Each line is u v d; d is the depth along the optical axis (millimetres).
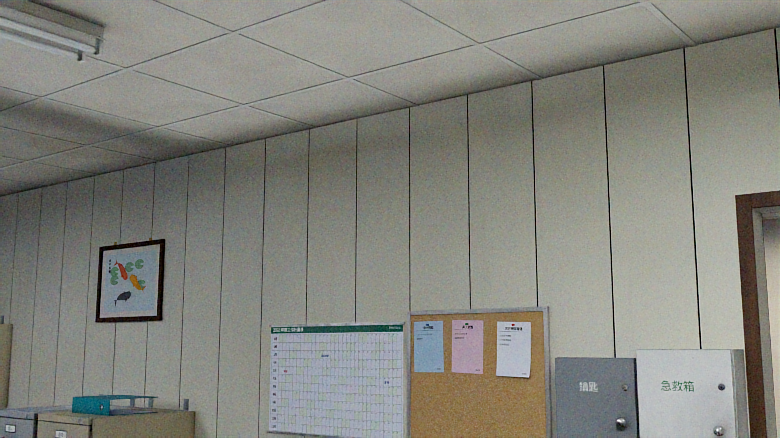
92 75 3269
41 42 2674
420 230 3572
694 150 2890
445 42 2912
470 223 3420
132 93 3498
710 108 2874
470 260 3398
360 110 3742
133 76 3280
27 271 5513
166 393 4478
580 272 3095
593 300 3050
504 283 3287
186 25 2763
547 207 3213
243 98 3566
